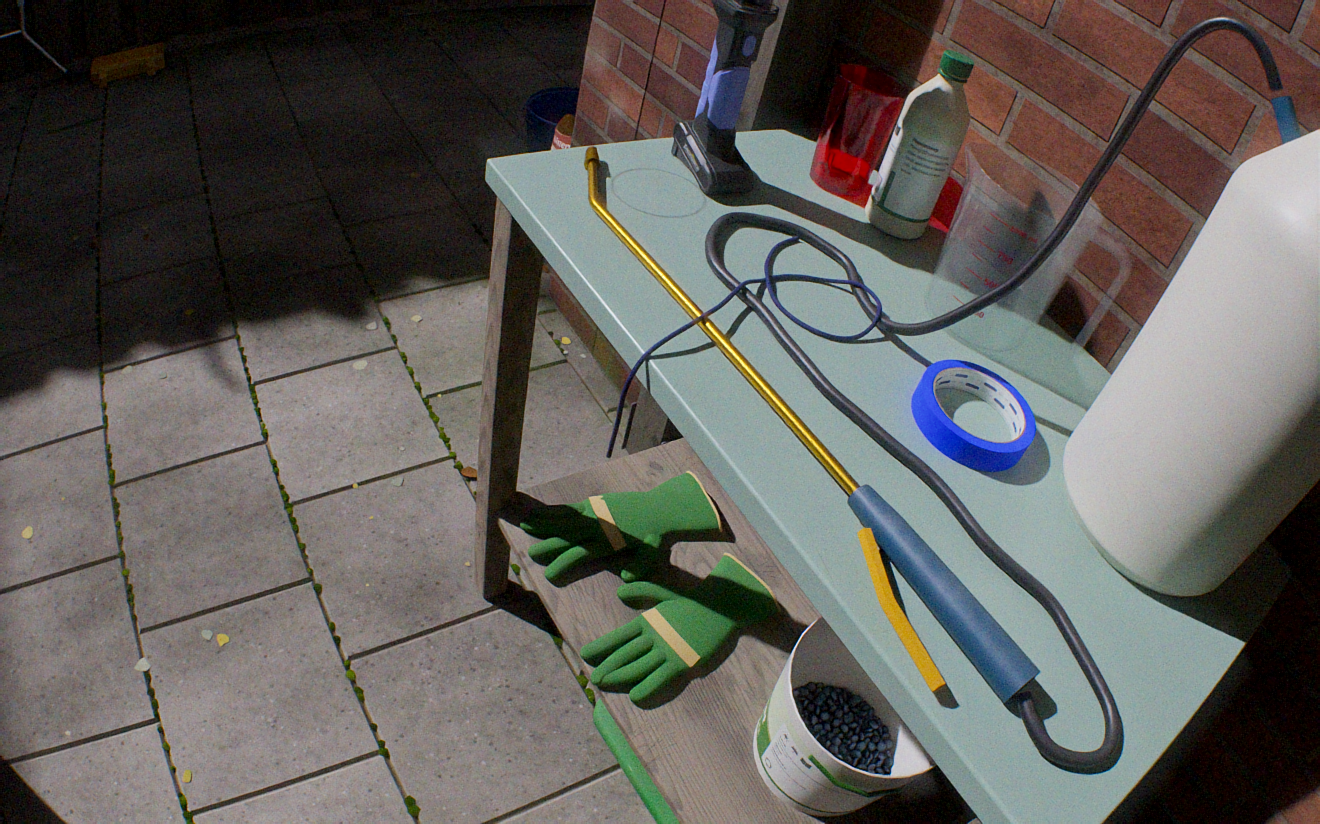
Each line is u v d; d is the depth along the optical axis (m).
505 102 2.371
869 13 0.827
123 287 1.490
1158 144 0.596
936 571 0.456
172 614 1.038
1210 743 0.663
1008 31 0.689
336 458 1.316
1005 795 0.382
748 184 0.756
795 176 0.823
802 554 0.479
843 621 0.460
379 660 1.082
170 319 1.455
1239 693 0.628
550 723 1.074
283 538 1.182
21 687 0.871
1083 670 0.446
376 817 0.919
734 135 0.754
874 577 0.460
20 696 0.862
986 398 0.618
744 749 0.876
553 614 0.960
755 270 0.679
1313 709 0.552
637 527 1.049
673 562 1.046
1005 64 0.706
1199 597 0.513
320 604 1.122
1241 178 0.396
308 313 1.548
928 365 0.636
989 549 0.499
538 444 1.433
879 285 0.705
